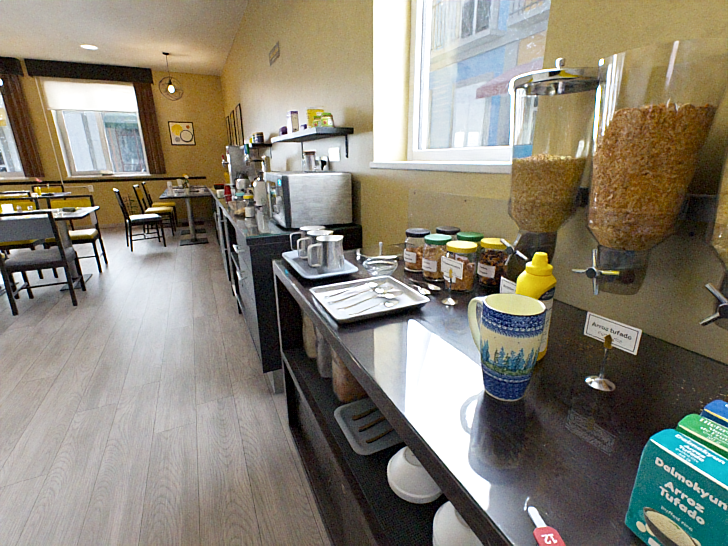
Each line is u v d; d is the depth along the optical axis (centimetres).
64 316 298.7
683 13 60.9
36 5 380.3
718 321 62.3
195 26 445.6
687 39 60.9
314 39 218.5
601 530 35.1
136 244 552.1
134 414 182.4
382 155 171.1
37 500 136.7
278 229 187.5
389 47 158.6
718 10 57.0
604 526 35.4
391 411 53.6
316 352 122.9
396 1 154.5
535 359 50.2
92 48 526.7
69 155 658.2
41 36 474.7
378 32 154.8
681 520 30.1
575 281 85.5
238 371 218.4
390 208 161.9
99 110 640.8
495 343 49.8
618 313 77.5
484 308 51.0
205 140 727.3
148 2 376.3
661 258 68.8
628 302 75.3
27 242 378.9
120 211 698.1
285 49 277.1
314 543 120.3
